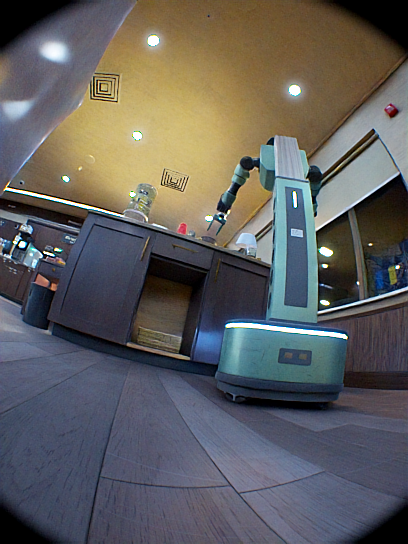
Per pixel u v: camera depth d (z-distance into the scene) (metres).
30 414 0.155
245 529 0.070
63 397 0.257
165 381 0.724
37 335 0.760
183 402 0.468
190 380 0.892
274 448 0.235
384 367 0.891
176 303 1.641
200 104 1.975
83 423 0.201
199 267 1.368
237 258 1.465
